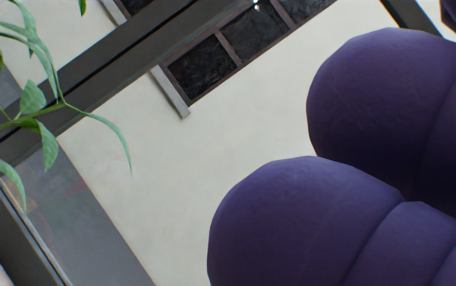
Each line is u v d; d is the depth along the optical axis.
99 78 0.737
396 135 0.063
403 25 0.725
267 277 0.052
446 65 0.063
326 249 0.051
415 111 0.062
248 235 0.053
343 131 0.065
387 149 0.063
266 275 0.052
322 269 0.050
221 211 0.057
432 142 0.062
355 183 0.054
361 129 0.064
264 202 0.053
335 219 0.051
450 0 0.071
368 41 0.067
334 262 0.050
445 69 0.063
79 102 0.737
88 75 0.738
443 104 0.062
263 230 0.052
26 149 0.738
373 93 0.064
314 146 0.070
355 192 0.053
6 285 0.711
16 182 0.521
